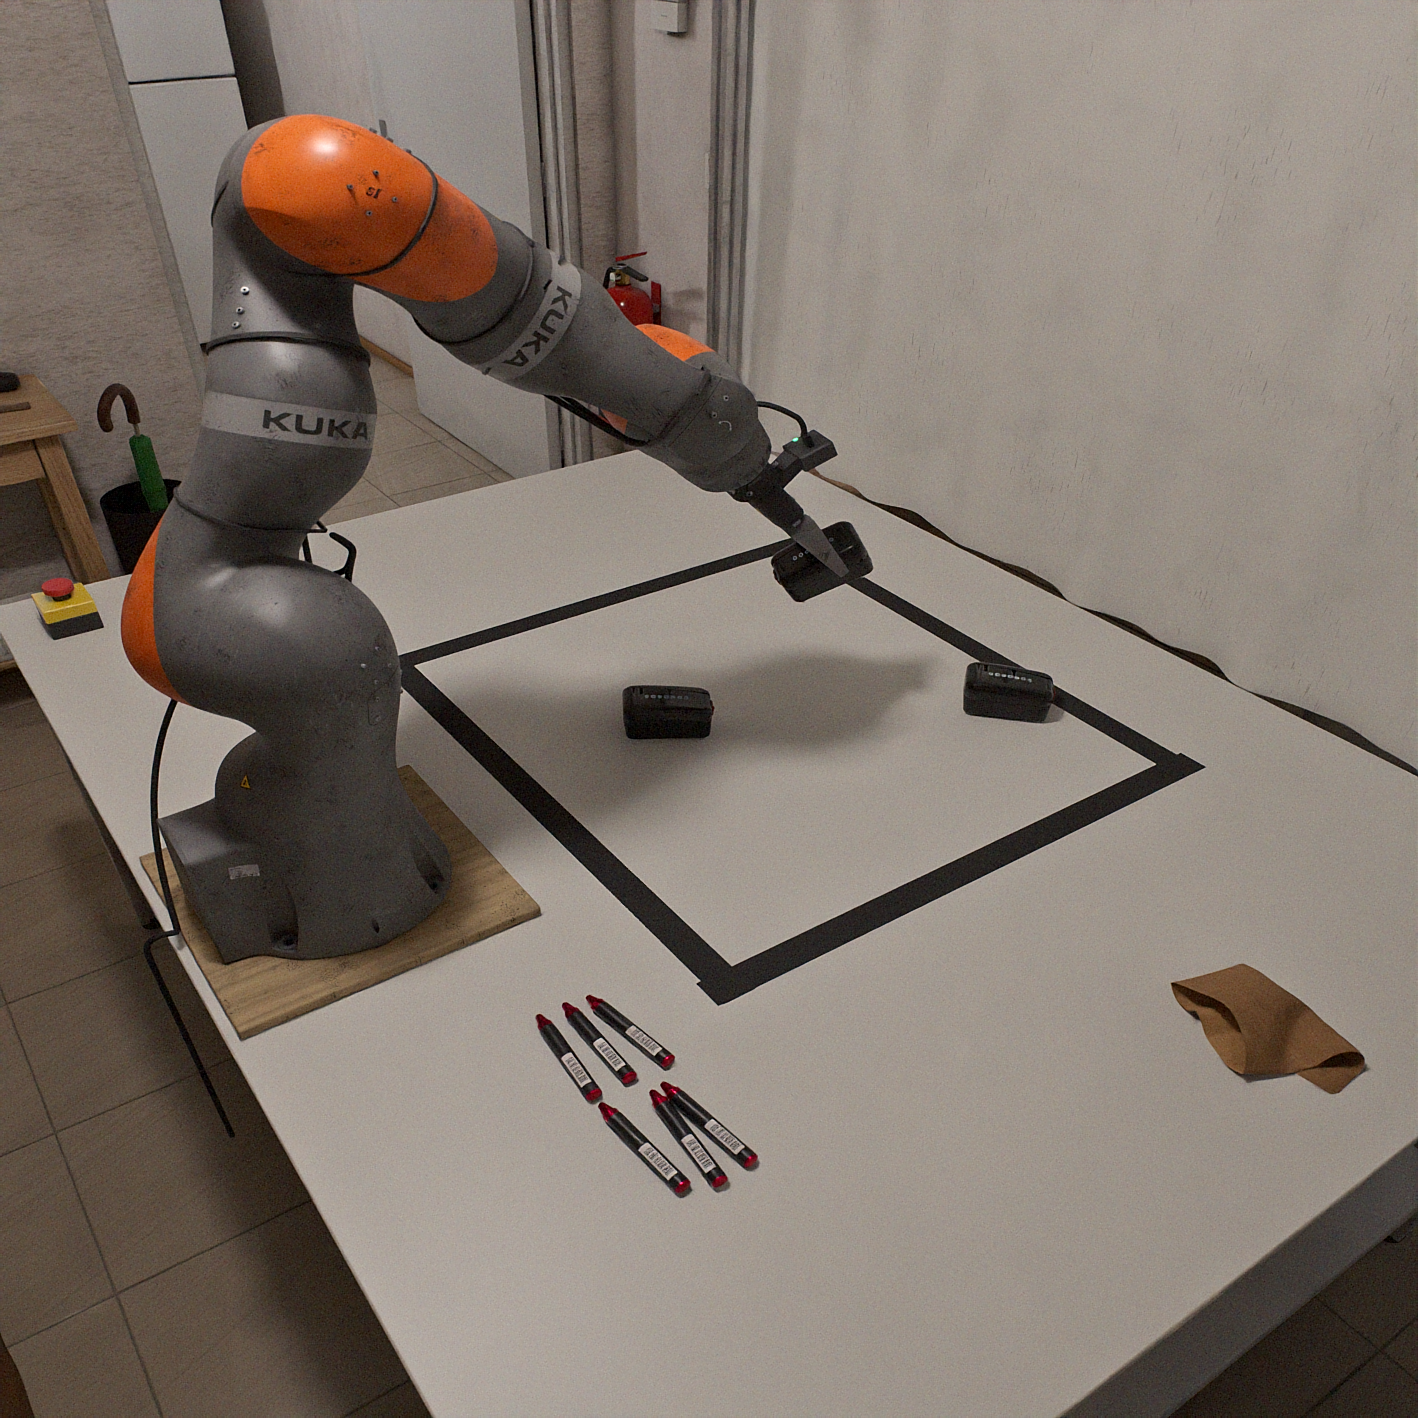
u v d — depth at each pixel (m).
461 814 1.440
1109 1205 1.023
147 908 2.275
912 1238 0.999
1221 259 1.458
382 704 1.096
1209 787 1.482
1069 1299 0.957
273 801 1.133
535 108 3.044
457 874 1.337
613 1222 1.011
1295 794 1.471
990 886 1.340
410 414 4.415
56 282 2.586
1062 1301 0.956
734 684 1.666
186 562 1.036
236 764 1.168
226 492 1.011
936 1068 1.139
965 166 1.713
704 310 3.050
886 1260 0.983
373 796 1.182
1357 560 1.472
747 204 2.117
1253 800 1.461
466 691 1.652
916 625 1.793
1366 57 1.246
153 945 2.266
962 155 1.708
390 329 4.745
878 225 1.883
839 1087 1.121
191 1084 2.010
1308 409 1.450
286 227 0.930
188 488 1.028
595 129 3.029
